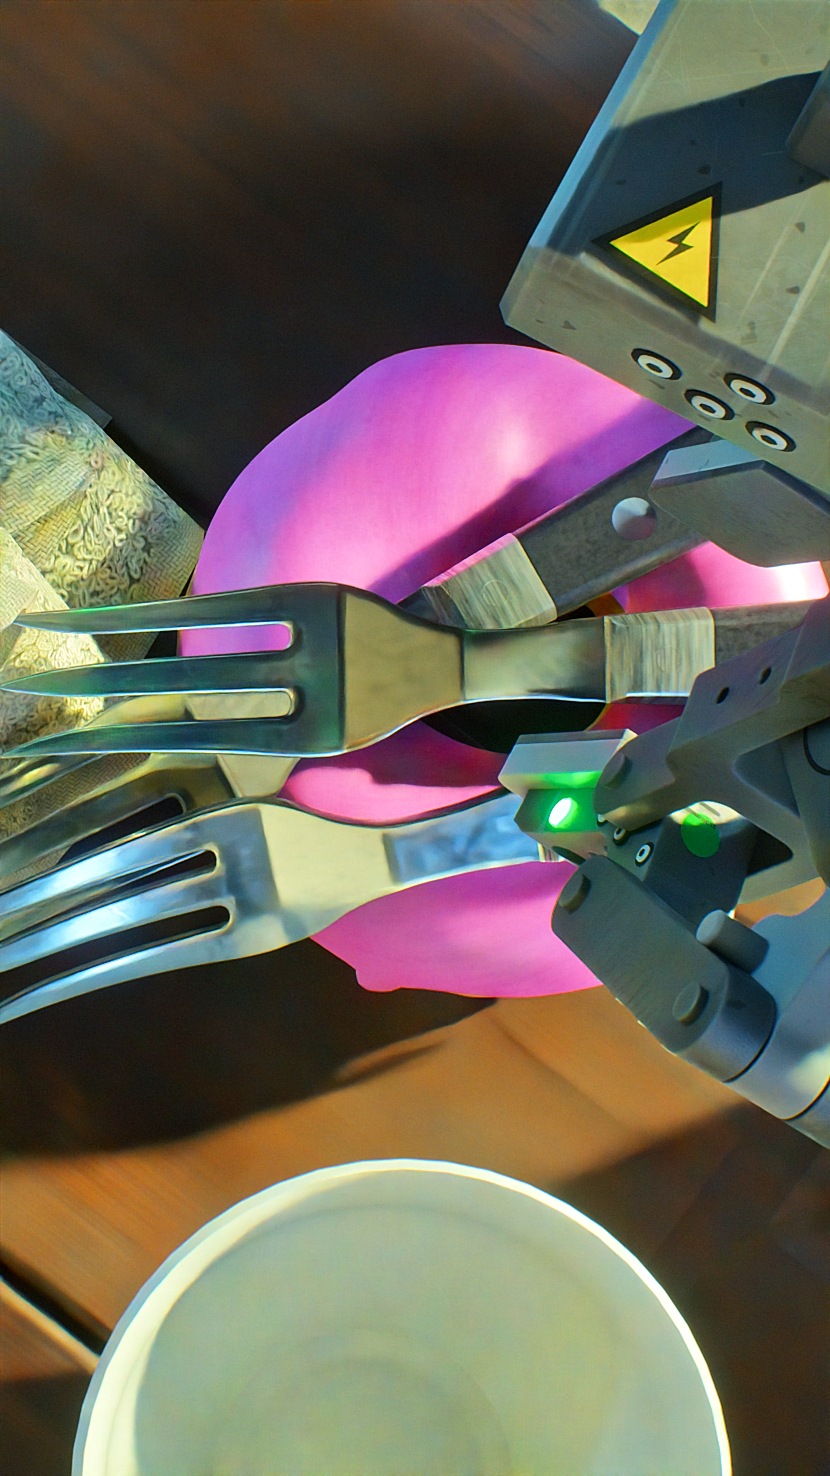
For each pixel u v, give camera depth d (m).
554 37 0.644
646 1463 0.568
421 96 0.639
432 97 0.639
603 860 0.493
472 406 0.591
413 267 0.632
